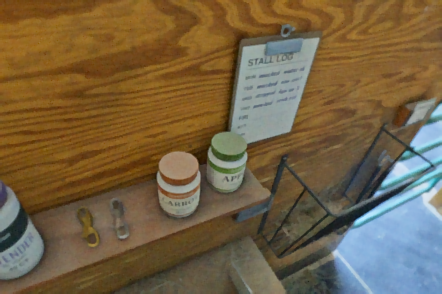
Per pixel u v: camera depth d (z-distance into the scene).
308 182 1.177
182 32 0.525
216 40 0.568
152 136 0.650
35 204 0.619
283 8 0.591
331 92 0.855
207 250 1.150
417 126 1.342
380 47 0.824
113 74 0.516
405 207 2.573
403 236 2.340
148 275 1.060
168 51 0.537
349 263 2.124
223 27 0.557
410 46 0.892
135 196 0.692
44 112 0.502
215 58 0.594
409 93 1.091
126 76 0.530
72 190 0.642
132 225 0.633
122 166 0.665
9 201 0.458
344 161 1.210
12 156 0.525
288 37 0.625
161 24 0.498
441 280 2.080
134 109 0.583
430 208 2.587
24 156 0.537
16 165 0.541
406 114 1.126
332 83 0.829
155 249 0.965
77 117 0.537
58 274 0.541
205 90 0.635
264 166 0.945
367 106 1.006
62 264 0.555
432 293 2.002
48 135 0.532
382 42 0.814
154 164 0.709
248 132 0.768
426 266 2.155
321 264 2.100
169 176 0.577
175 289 1.040
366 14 0.712
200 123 0.692
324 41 0.706
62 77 0.478
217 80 0.633
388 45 0.836
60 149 0.563
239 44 0.582
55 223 0.619
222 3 0.524
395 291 1.993
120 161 0.653
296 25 0.635
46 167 0.574
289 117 0.809
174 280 1.064
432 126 3.608
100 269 0.892
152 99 0.588
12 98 0.463
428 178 2.246
